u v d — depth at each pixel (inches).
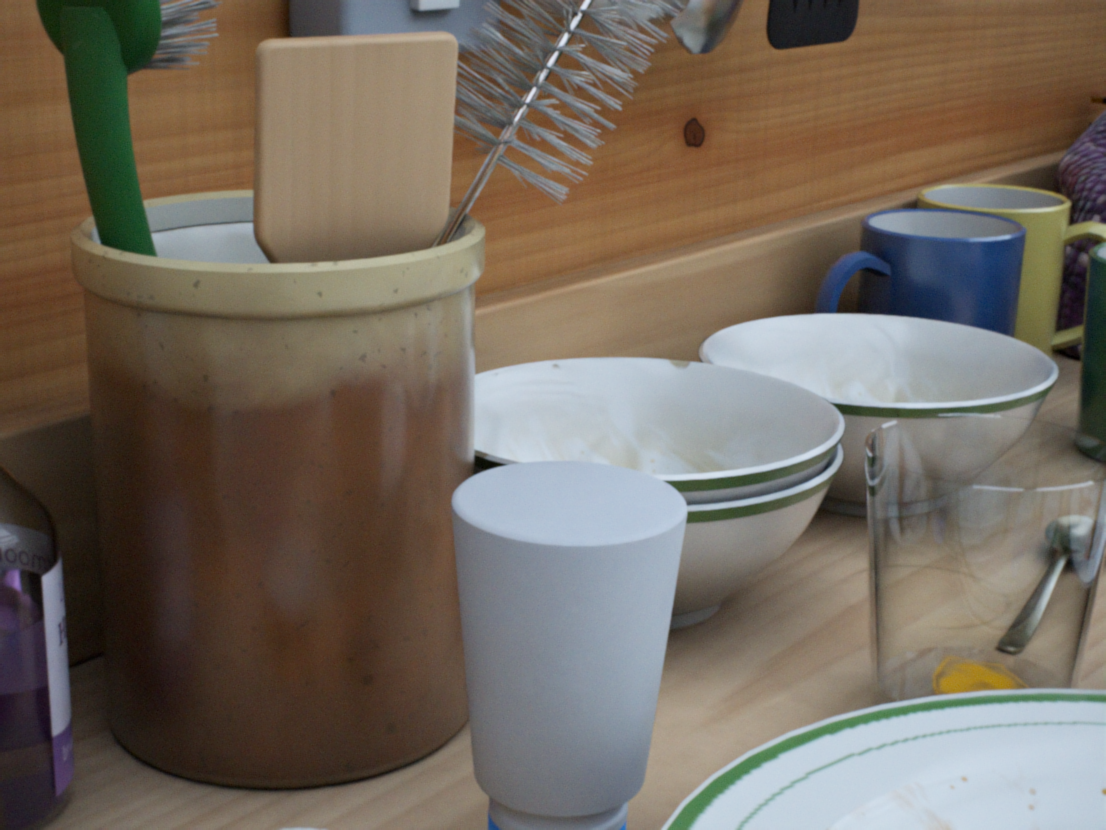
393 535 21.93
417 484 22.02
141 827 21.48
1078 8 48.26
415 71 20.92
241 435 21.03
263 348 20.75
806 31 34.17
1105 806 20.30
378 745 22.54
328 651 21.91
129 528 22.03
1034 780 20.42
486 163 23.22
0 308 24.64
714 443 29.71
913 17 41.75
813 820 19.21
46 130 24.66
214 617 21.72
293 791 22.35
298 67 20.09
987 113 45.44
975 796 20.15
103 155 21.31
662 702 24.86
